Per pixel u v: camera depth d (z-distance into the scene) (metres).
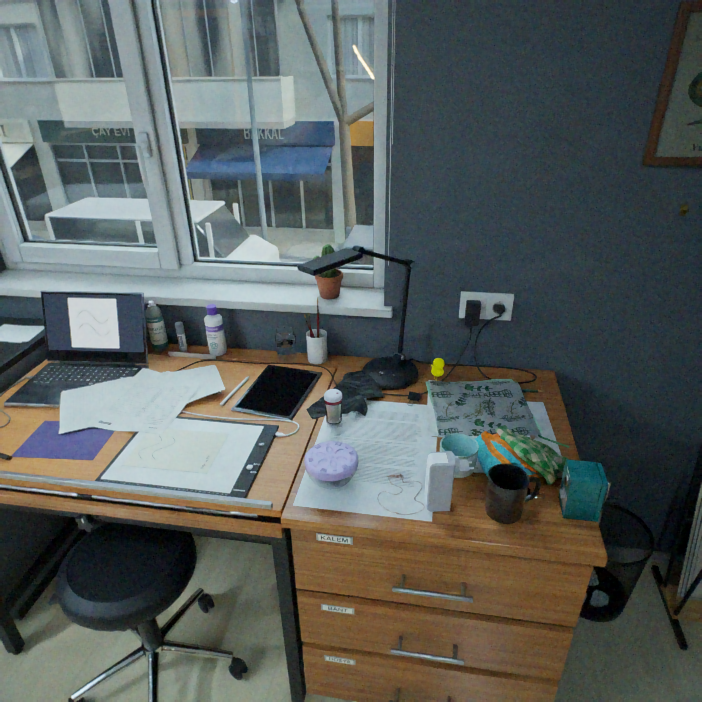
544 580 1.132
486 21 1.266
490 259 1.536
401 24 1.297
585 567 1.095
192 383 1.588
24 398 1.534
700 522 1.709
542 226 1.469
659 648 1.674
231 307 1.726
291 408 1.482
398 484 1.229
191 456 1.312
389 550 1.167
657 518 1.878
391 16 1.293
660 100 1.267
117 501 1.239
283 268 1.813
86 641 1.724
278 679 1.611
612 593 1.839
